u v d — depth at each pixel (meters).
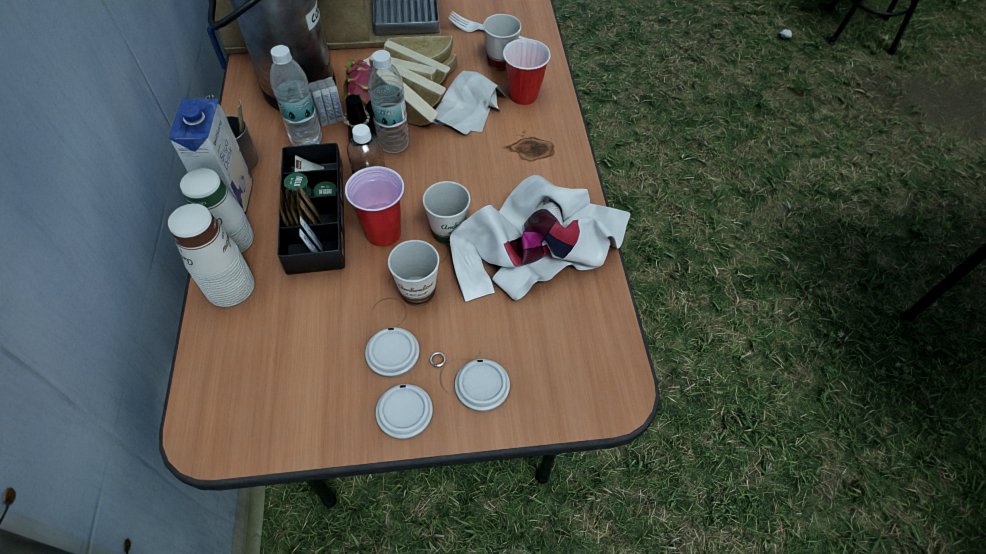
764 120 2.390
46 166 0.845
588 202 1.091
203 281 0.963
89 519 0.876
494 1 1.509
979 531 1.588
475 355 0.992
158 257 1.155
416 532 1.544
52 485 0.802
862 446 1.699
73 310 0.877
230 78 1.330
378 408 0.929
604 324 1.030
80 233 0.910
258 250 1.090
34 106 0.831
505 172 1.208
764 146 2.314
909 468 1.670
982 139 2.366
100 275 0.954
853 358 1.844
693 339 1.859
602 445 0.926
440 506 1.570
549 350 1.001
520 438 0.921
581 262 1.062
